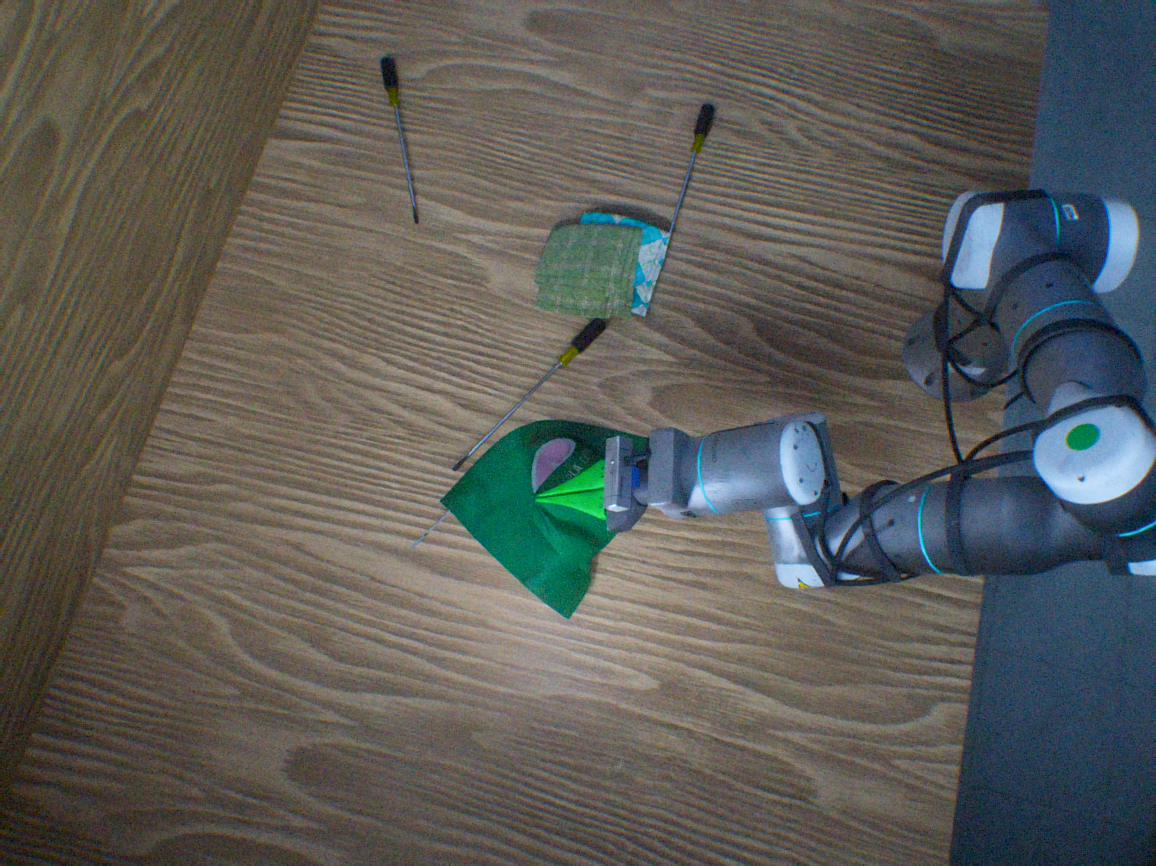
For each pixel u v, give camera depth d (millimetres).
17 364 1141
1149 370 2343
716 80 1670
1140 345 2363
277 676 1368
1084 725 2092
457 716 1351
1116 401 853
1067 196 1128
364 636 1385
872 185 1606
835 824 1305
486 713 1352
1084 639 2148
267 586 1407
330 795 1320
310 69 1682
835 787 1320
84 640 1384
